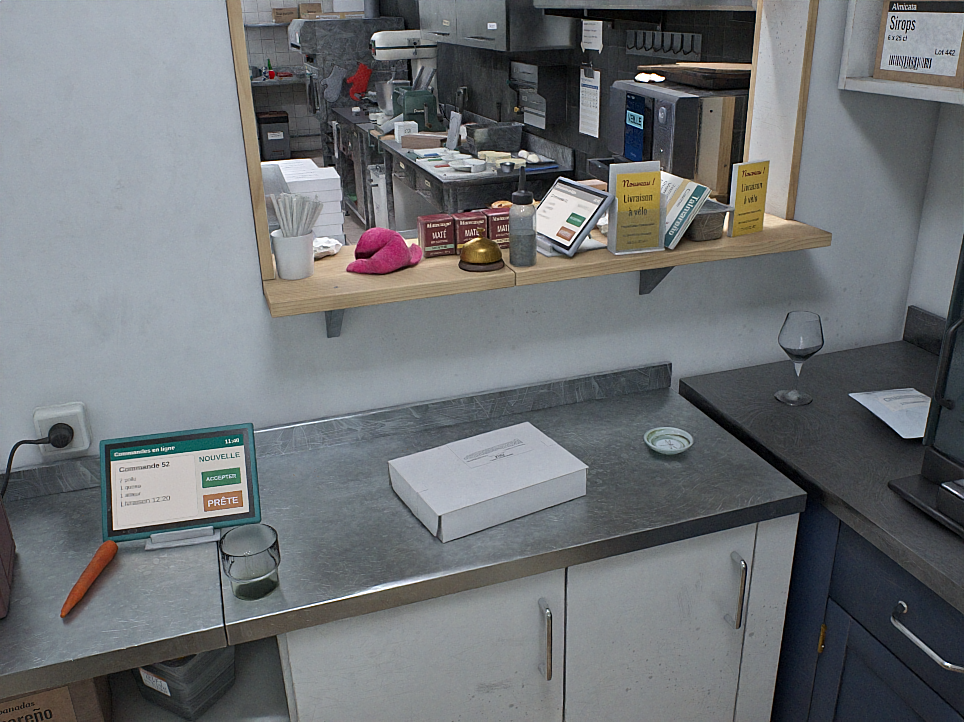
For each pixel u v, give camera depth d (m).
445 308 1.711
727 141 2.035
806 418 1.738
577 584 1.437
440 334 1.728
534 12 4.027
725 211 1.702
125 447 1.453
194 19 1.382
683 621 1.553
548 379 1.850
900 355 2.024
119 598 1.291
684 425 1.766
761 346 2.007
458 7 4.633
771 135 1.888
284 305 1.459
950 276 1.967
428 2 5.162
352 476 1.607
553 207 1.744
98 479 1.587
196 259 1.520
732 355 1.989
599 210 1.623
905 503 1.444
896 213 1.993
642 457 1.648
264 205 1.513
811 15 1.724
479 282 1.561
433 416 1.768
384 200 5.834
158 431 1.612
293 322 1.620
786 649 1.723
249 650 1.569
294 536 1.431
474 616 1.390
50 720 1.301
